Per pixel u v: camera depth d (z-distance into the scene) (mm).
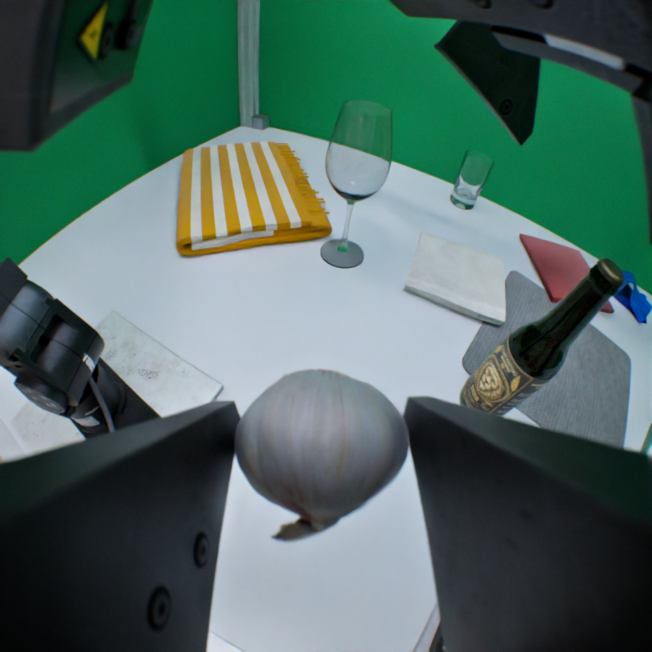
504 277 507
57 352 186
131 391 305
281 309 415
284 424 71
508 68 96
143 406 298
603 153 451
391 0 74
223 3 483
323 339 394
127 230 487
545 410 357
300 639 204
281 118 766
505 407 296
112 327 360
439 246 499
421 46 489
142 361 338
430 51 490
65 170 428
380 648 202
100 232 480
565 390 378
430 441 71
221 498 74
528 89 105
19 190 362
